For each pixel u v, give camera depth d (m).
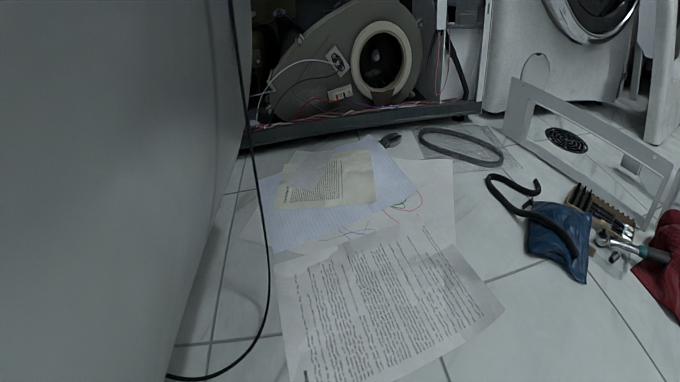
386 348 0.340
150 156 0.120
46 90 0.058
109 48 0.086
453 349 0.330
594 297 0.343
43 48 0.056
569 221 0.410
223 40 0.219
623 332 0.292
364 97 0.730
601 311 0.324
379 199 0.554
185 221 0.173
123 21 0.094
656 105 0.606
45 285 0.057
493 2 0.615
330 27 0.639
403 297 0.392
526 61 0.696
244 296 0.410
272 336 0.362
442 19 0.628
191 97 0.164
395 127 0.777
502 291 0.380
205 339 0.358
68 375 0.063
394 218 0.514
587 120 0.500
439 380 0.304
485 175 0.590
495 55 0.700
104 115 0.086
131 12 0.098
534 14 0.639
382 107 0.696
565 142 0.678
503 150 0.661
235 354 0.343
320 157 0.671
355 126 0.710
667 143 0.654
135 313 0.110
